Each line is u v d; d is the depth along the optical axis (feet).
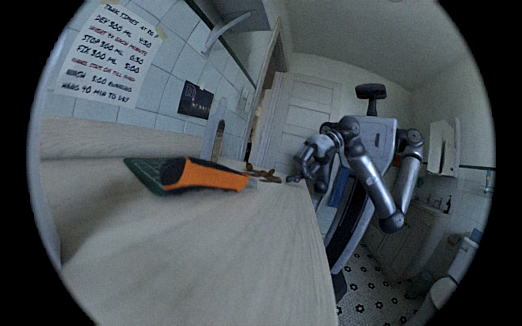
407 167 0.956
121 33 0.261
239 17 0.920
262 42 2.242
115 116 0.511
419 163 0.859
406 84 3.426
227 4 0.783
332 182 5.159
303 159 1.088
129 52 0.409
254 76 2.457
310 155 1.069
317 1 2.068
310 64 5.257
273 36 2.507
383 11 1.119
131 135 0.646
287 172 5.243
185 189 0.487
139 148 0.737
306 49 4.905
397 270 1.599
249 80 2.268
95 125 0.354
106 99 0.402
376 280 1.971
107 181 0.306
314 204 2.345
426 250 1.105
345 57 4.377
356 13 1.859
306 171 1.104
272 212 0.586
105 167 0.380
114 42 0.257
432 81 1.797
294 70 5.473
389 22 1.352
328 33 3.409
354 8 1.701
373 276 2.199
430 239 1.118
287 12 2.942
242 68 1.899
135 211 0.273
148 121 0.803
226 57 1.443
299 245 0.369
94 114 0.346
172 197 0.453
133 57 0.460
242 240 0.348
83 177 0.207
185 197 0.494
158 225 0.276
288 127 5.157
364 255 3.433
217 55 1.278
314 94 4.895
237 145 2.590
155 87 0.758
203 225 0.363
